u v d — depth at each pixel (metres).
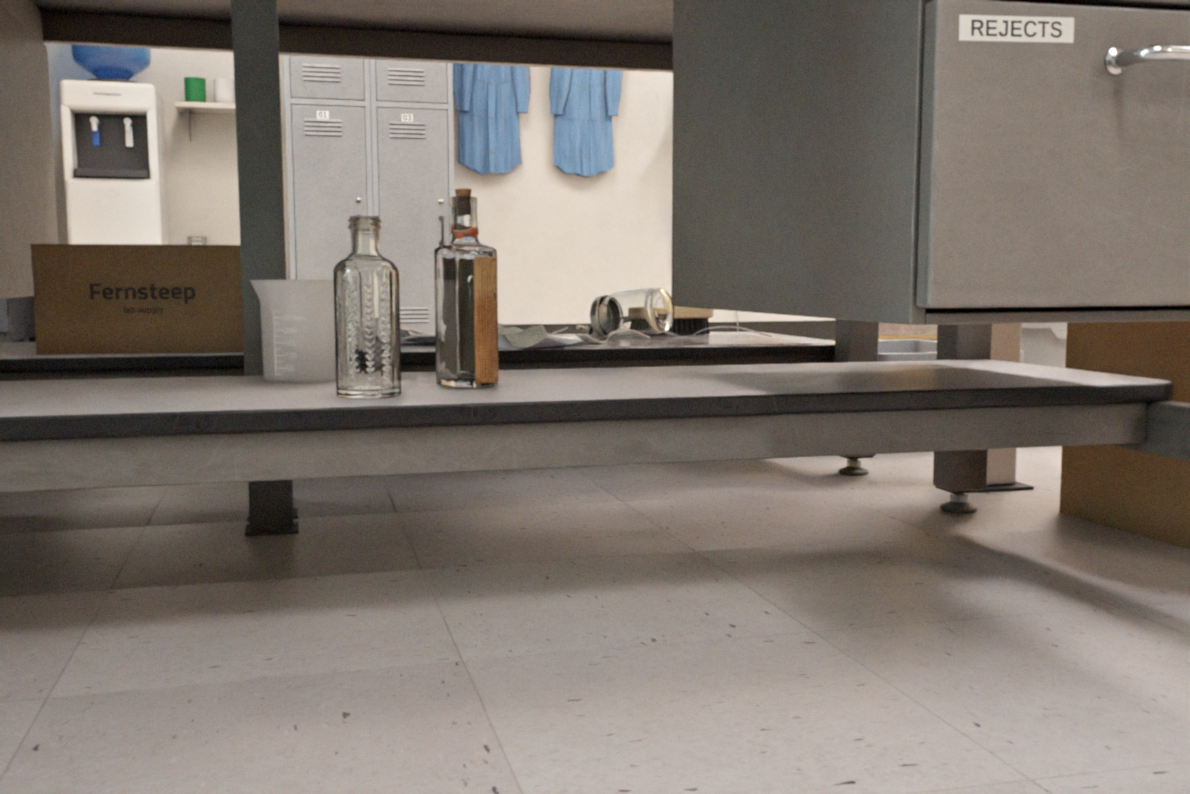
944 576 1.197
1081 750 0.762
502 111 4.760
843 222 0.891
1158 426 1.157
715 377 1.230
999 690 0.871
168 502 1.595
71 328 1.601
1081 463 1.476
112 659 0.945
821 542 1.348
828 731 0.792
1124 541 1.355
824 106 0.918
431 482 1.743
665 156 5.014
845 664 0.927
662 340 1.890
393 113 4.261
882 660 0.937
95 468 0.930
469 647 0.971
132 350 1.618
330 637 0.999
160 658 0.947
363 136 4.243
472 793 0.698
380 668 0.920
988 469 1.672
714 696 0.857
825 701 0.847
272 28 1.334
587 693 0.864
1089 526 1.435
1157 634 1.007
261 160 1.345
